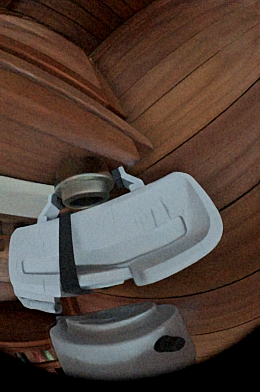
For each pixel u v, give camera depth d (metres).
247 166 0.080
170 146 0.153
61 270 0.056
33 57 0.081
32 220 0.308
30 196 0.172
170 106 0.167
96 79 0.210
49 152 0.117
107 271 0.054
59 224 0.096
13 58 0.052
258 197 0.063
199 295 0.060
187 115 0.144
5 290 0.156
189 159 0.130
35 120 0.055
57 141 0.109
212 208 0.064
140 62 0.250
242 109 0.090
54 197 0.141
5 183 0.124
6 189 0.131
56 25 0.446
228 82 0.104
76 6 0.371
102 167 0.137
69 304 0.155
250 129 0.082
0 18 0.081
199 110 0.133
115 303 0.117
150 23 0.287
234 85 0.098
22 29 0.115
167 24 0.220
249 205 0.069
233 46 0.091
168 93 0.174
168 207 0.084
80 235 0.086
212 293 0.052
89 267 0.066
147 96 0.205
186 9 0.175
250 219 0.063
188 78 0.152
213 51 0.121
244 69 0.083
